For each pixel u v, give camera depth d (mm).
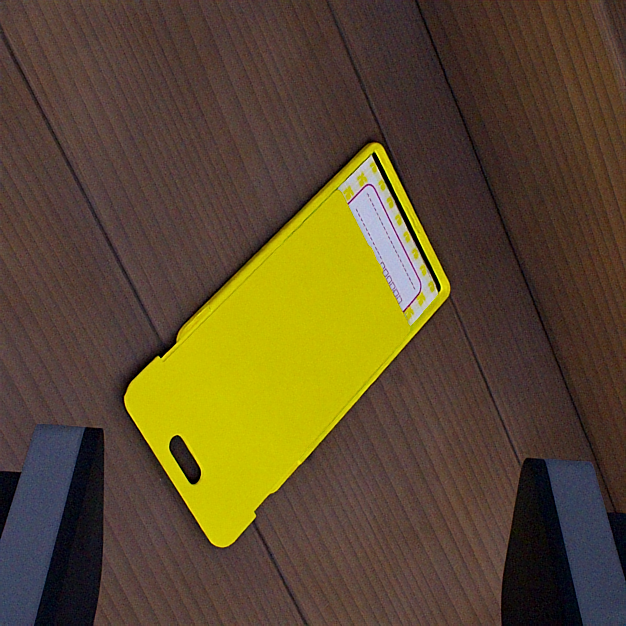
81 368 399
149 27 410
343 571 468
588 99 456
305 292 448
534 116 474
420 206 486
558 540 143
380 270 469
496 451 516
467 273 503
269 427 440
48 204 390
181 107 419
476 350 508
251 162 437
